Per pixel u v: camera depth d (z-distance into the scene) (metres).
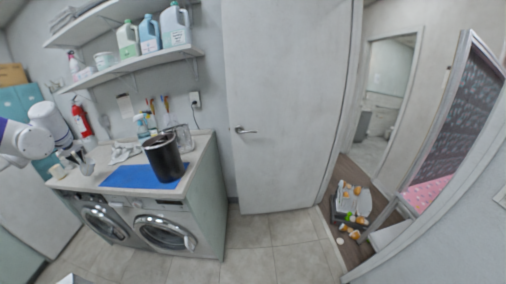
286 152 1.037
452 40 0.427
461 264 0.149
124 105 0.920
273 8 0.541
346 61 0.701
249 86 0.775
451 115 0.384
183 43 0.582
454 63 0.250
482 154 0.140
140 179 0.551
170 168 0.508
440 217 0.249
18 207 0.412
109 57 0.575
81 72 0.538
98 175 0.575
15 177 0.420
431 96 0.761
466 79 0.272
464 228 0.171
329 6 0.522
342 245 1.016
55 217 0.739
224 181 1.394
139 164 0.665
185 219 0.664
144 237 0.737
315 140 1.001
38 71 0.554
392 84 2.409
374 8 1.041
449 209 0.225
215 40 0.755
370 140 2.970
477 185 0.153
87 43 0.591
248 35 0.619
